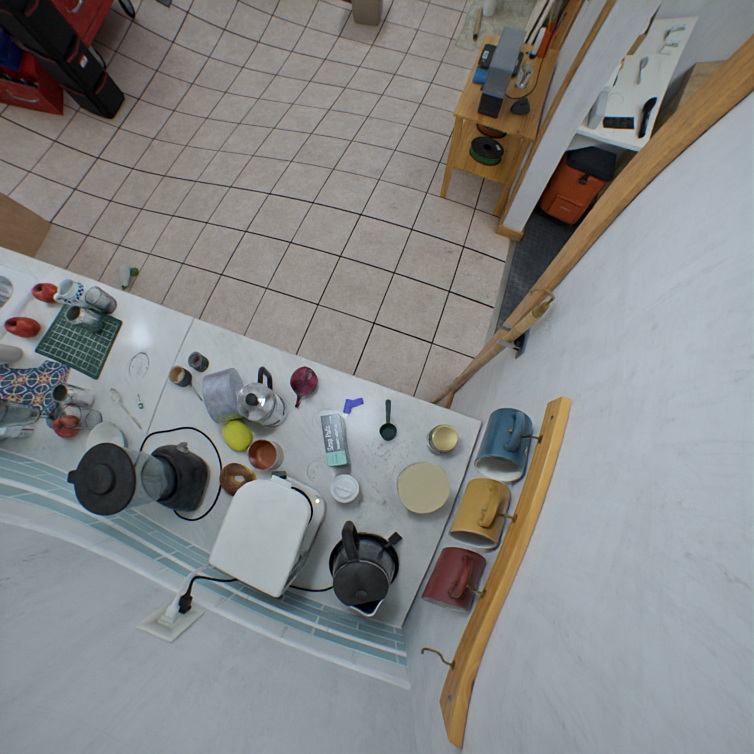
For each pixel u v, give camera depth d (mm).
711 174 320
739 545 193
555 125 1325
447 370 2007
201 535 955
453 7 2818
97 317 1072
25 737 405
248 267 2155
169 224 2254
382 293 2108
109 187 2354
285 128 2454
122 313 1118
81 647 483
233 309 2092
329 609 886
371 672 631
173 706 442
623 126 1335
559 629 300
